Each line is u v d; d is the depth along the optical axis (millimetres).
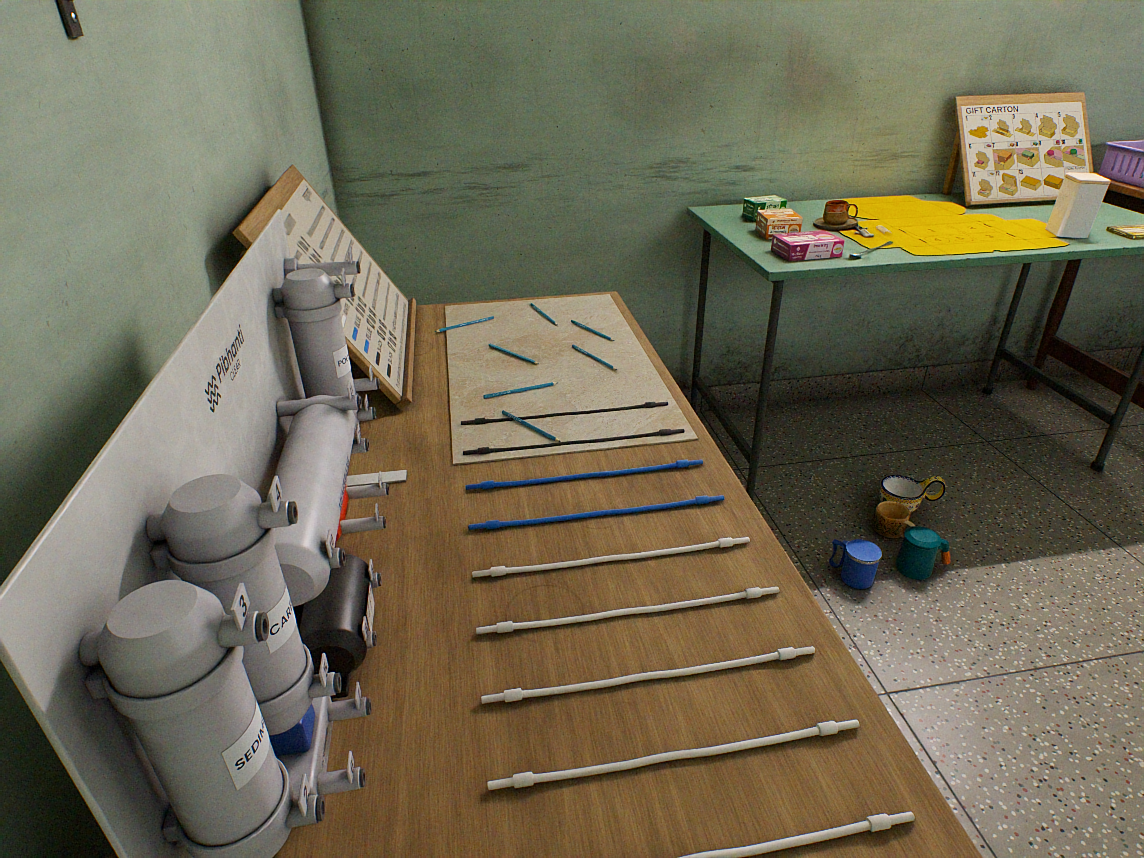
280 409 694
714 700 662
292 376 772
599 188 2223
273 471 664
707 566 818
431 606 768
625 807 575
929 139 2330
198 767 345
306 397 777
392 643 724
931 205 2252
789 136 2246
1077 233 1939
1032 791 1394
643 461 1006
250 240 971
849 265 1764
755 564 820
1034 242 1905
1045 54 2258
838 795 582
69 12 648
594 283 2374
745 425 2599
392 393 1117
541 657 707
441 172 2118
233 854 378
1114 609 1804
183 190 898
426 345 1352
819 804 576
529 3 1944
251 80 1280
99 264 669
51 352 577
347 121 2009
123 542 374
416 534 872
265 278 702
